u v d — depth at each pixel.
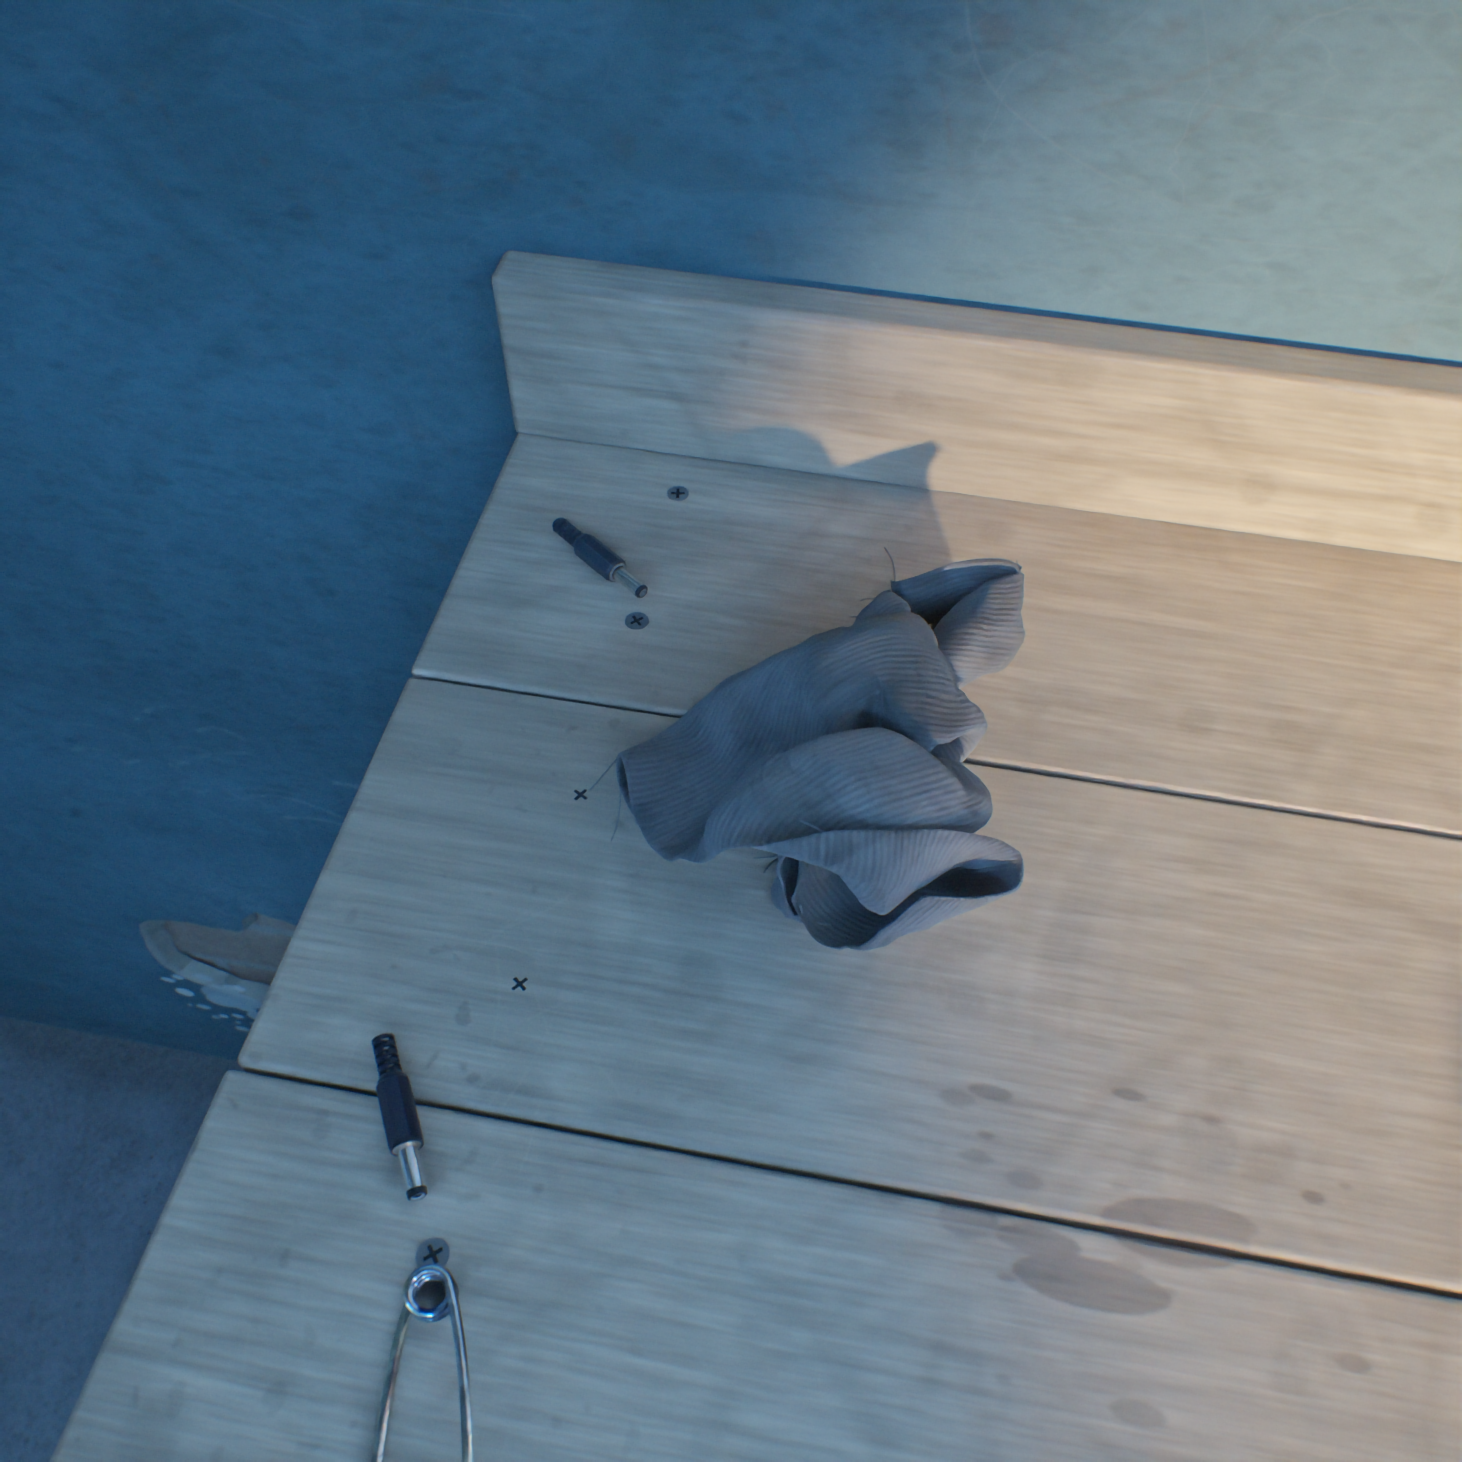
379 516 0.627
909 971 0.395
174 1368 0.325
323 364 0.558
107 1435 0.316
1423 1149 0.366
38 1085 1.254
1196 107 0.411
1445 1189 0.359
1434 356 0.464
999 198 0.446
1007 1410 0.323
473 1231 0.346
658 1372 0.327
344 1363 0.326
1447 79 0.392
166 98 0.472
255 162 0.486
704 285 0.479
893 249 0.468
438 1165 0.357
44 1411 1.085
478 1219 0.348
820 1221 0.350
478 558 0.497
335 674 0.736
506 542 0.502
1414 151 0.410
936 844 0.364
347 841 0.419
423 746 0.442
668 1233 0.347
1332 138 0.411
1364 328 0.460
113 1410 0.319
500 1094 0.369
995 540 0.509
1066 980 0.395
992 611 0.434
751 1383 0.326
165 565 0.685
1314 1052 0.382
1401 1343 0.335
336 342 0.547
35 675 0.792
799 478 0.528
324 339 0.547
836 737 0.377
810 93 0.429
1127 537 0.512
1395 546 0.503
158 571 0.690
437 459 0.590
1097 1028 0.385
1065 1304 0.339
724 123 0.443
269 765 0.826
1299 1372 0.330
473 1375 0.325
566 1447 0.316
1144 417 0.477
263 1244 0.343
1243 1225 0.352
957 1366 0.329
